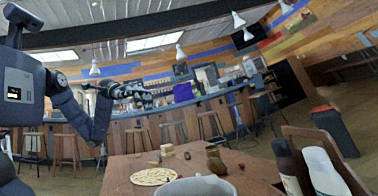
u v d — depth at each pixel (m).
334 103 1.397
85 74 6.480
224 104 2.485
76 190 1.522
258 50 5.049
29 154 2.718
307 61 2.956
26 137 2.925
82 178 1.906
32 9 3.533
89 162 2.475
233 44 5.575
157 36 4.874
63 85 0.667
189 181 0.218
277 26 4.151
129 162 0.857
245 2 3.389
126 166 0.792
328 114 0.759
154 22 3.762
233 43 5.598
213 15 3.461
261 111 2.692
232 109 2.370
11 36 0.618
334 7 2.219
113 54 5.992
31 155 2.450
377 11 1.369
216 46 5.772
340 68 1.929
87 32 3.998
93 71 3.820
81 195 1.388
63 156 2.622
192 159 0.660
